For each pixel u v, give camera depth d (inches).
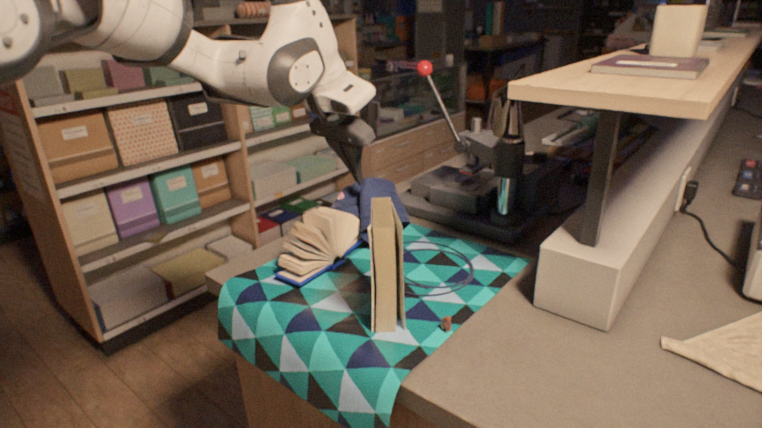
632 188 37.09
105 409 68.77
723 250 36.72
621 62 29.35
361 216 36.65
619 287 27.31
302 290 32.79
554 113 84.15
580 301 28.24
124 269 85.94
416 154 136.29
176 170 85.00
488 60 221.96
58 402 70.06
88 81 70.93
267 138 93.78
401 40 310.22
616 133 25.76
